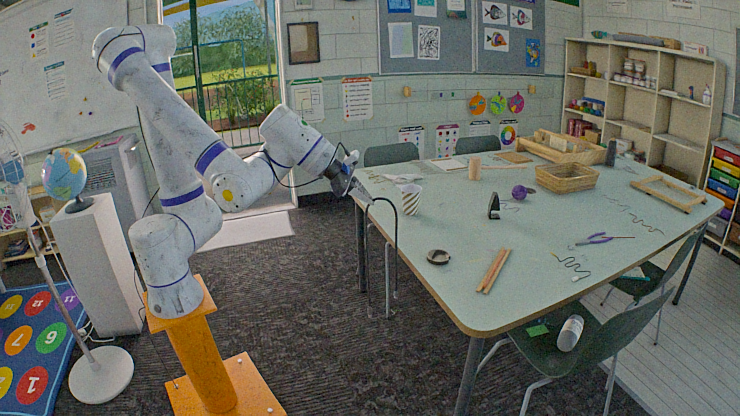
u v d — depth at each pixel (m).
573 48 3.336
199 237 1.081
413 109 3.103
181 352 1.070
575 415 1.114
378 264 2.254
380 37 2.760
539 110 3.560
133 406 1.189
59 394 1.130
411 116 3.121
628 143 3.024
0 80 1.745
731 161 1.730
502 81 3.284
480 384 1.353
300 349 1.600
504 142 3.552
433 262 1.020
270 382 1.408
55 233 1.292
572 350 0.964
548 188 1.492
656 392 1.085
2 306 1.604
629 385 1.171
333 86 2.810
